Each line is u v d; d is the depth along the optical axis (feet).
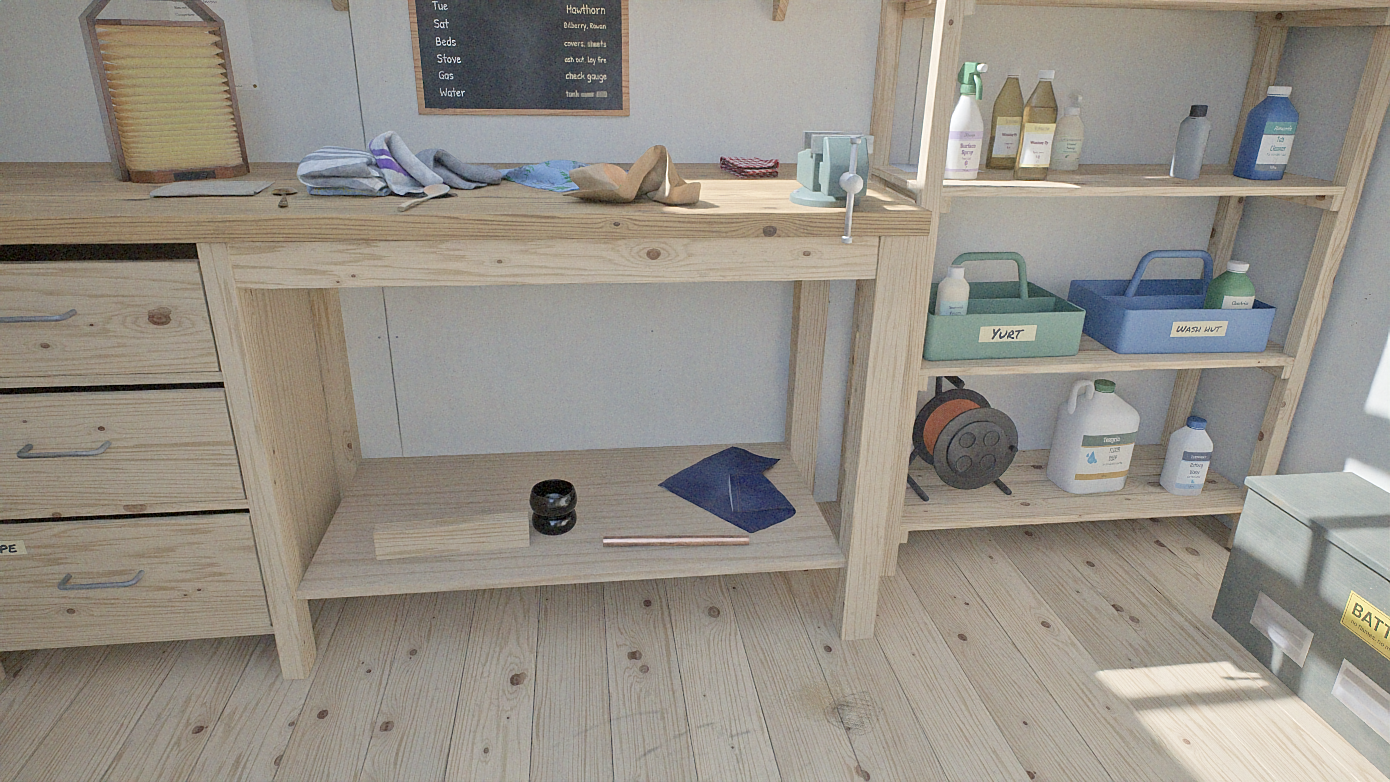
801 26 6.206
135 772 4.774
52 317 4.346
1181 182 5.973
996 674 5.652
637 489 6.601
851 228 4.744
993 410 6.609
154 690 5.371
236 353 4.662
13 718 5.131
